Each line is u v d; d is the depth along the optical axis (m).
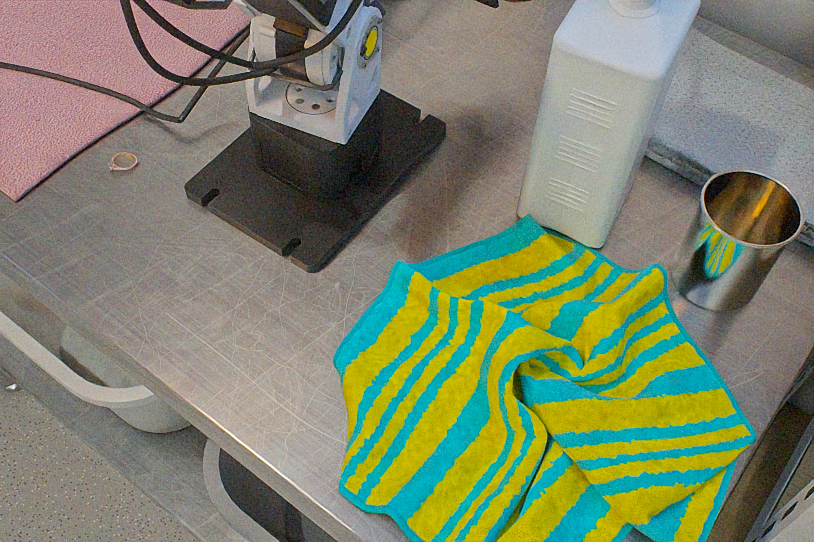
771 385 0.609
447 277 0.649
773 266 0.613
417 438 0.575
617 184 0.604
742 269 0.597
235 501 1.013
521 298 0.640
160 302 0.632
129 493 1.457
